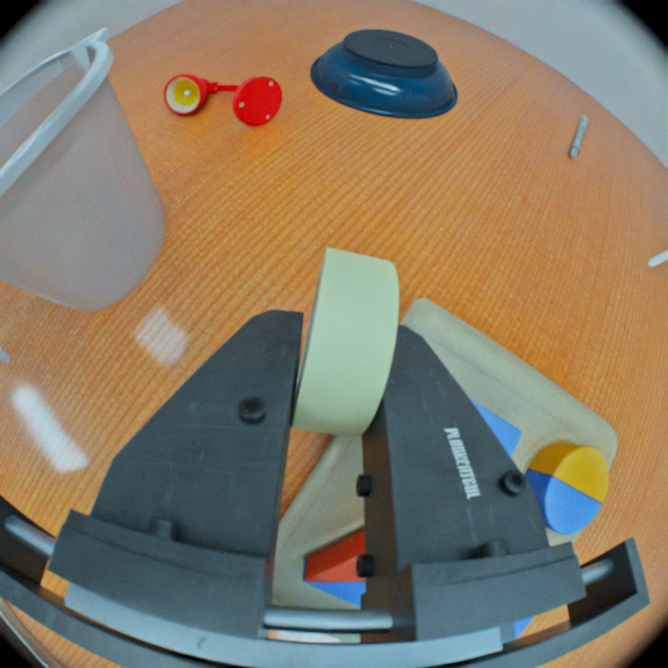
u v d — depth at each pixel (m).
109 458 0.157
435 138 0.231
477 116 0.245
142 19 0.320
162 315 0.181
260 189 0.208
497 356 0.164
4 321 0.174
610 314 0.197
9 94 0.081
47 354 0.171
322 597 0.135
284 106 0.234
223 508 0.050
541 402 0.157
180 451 0.057
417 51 0.215
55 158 0.077
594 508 0.121
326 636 0.136
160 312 0.182
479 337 0.168
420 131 0.232
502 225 0.210
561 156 0.242
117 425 0.163
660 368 0.188
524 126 0.249
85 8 0.215
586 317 0.195
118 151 0.110
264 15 0.301
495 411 0.156
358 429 0.084
